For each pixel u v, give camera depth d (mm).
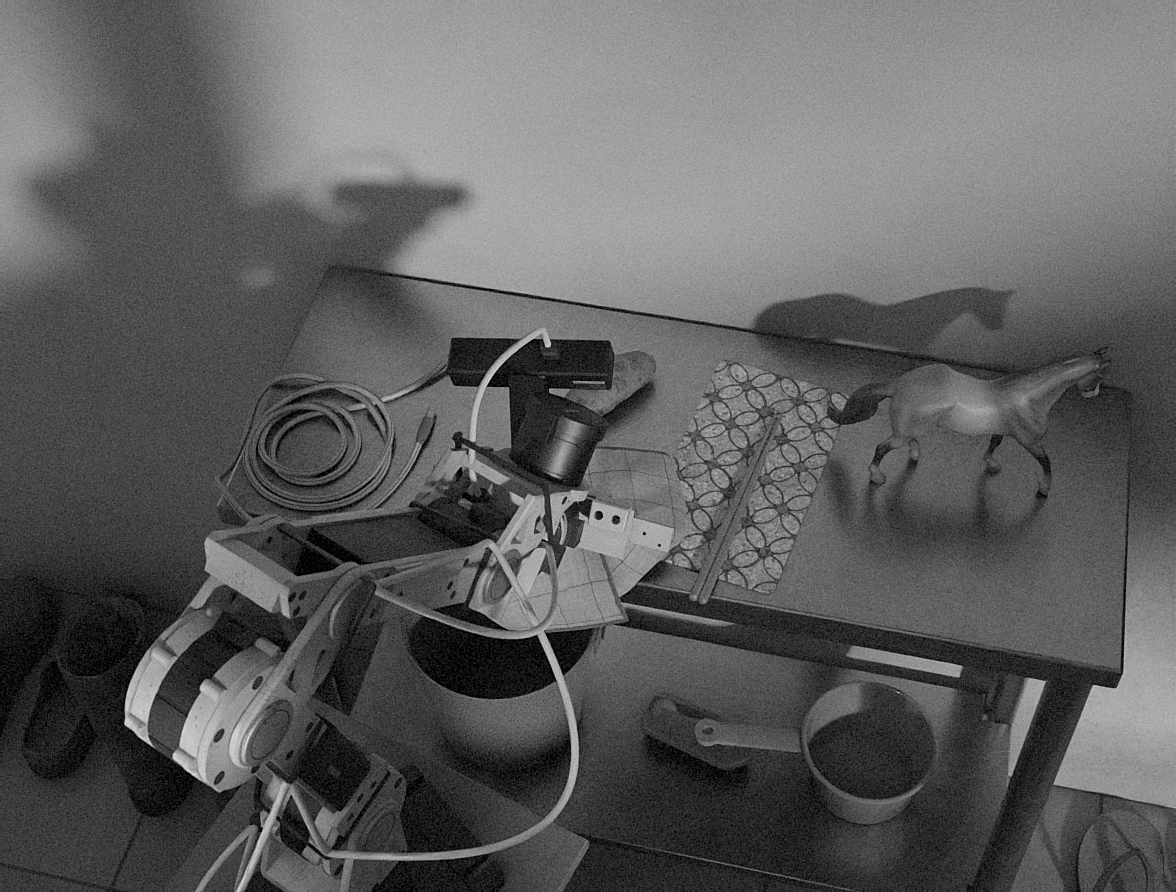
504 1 1380
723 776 1896
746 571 1421
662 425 1529
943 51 1316
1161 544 1711
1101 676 1361
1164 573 1745
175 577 2245
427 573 1034
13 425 2052
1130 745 2009
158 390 1922
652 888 2044
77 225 1730
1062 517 1452
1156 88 1295
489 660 1997
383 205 1599
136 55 1525
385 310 1631
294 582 911
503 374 1240
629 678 1981
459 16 1403
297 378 1566
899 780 1885
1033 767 1519
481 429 1531
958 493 1471
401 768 1321
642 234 1547
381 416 1544
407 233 1621
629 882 2050
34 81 1582
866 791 1877
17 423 2046
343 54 1465
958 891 1801
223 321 1795
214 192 1642
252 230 1671
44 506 2183
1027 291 1489
